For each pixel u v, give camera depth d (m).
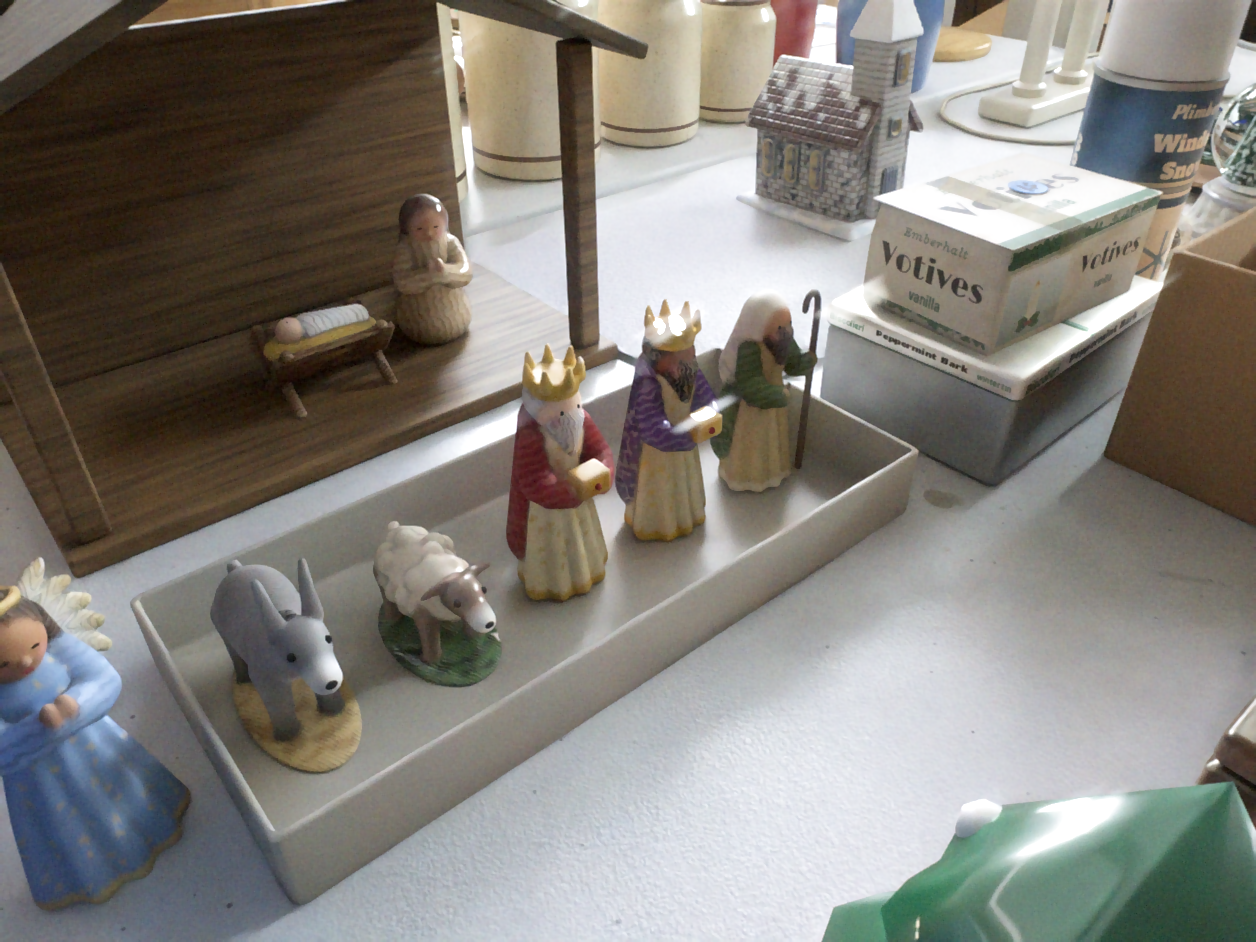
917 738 0.334
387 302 0.599
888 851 0.299
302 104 0.531
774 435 0.433
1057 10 0.905
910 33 0.621
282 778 0.317
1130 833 0.110
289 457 0.460
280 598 0.316
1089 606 0.388
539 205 0.768
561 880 0.291
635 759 0.327
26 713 0.253
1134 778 0.320
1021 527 0.430
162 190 0.504
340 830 0.279
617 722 0.341
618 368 0.550
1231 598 0.392
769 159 0.714
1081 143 0.528
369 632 0.372
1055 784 0.319
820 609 0.387
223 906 0.285
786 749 0.331
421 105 0.578
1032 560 0.411
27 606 0.249
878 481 0.405
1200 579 0.401
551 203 0.774
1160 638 0.373
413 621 0.371
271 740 0.326
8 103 0.309
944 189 0.463
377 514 0.399
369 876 0.292
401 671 0.355
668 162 0.854
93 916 0.282
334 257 0.585
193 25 0.479
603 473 0.348
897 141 0.662
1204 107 0.488
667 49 0.837
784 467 0.449
